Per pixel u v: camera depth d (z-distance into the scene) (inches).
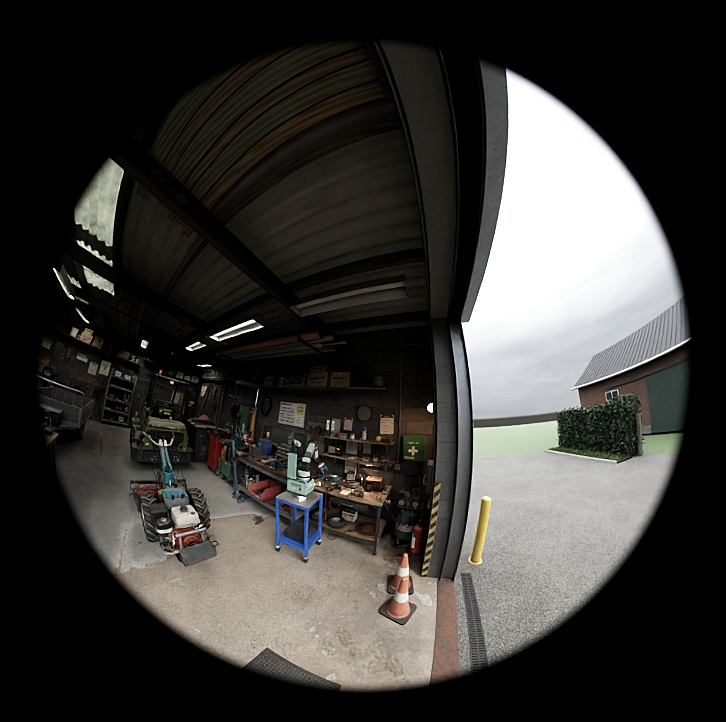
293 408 126.73
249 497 86.77
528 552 32.78
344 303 64.72
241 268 51.17
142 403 127.60
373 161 28.61
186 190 22.26
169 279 62.20
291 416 125.03
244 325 85.19
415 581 36.30
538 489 87.25
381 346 117.84
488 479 140.47
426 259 47.15
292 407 127.38
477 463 209.82
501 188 19.38
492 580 26.80
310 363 135.26
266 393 143.48
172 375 173.38
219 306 95.64
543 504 64.44
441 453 56.48
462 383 62.66
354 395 113.03
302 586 31.66
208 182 23.31
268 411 132.44
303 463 67.22
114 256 27.19
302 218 46.43
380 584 36.12
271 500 82.86
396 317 99.23
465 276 46.92
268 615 15.88
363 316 106.62
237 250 47.53
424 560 41.62
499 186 19.16
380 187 36.04
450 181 22.70
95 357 66.64
